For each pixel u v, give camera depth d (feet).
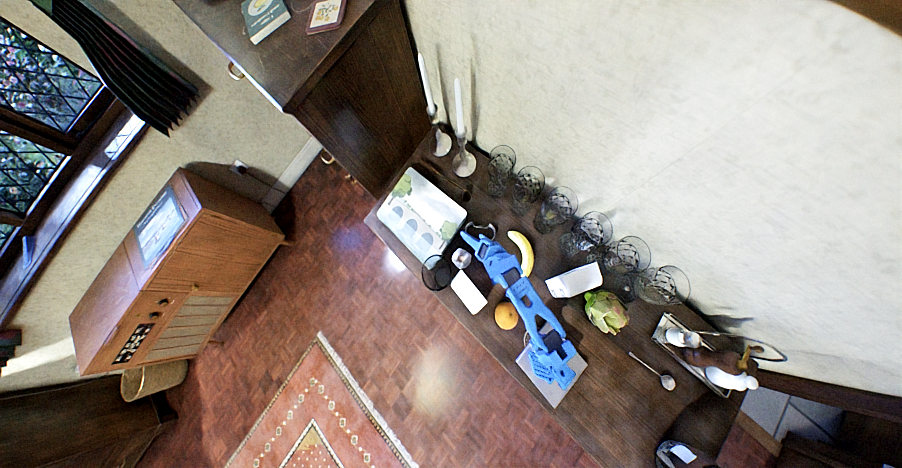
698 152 1.112
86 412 4.099
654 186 1.440
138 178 3.765
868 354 1.076
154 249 3.529
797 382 1.594
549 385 1.934
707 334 1.842
